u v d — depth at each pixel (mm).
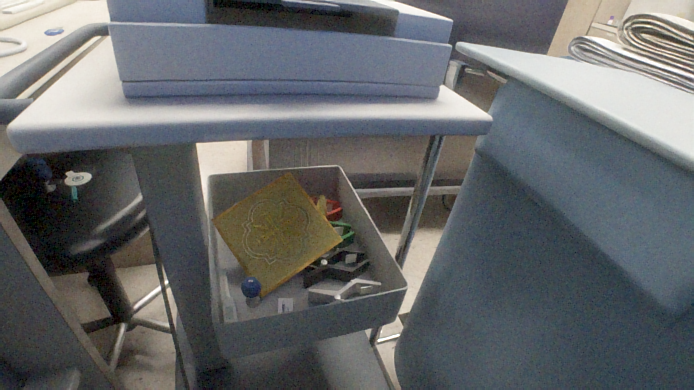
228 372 680
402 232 598
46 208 499
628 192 248
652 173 234
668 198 224
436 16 276
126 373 768
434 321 582
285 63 243
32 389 376
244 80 242
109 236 496
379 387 706
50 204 507
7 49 371
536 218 370
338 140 1102
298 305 528
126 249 983
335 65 257
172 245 452
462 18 952
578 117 290
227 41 219
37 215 483
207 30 211
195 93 233
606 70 490
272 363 713
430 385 596
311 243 564
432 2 902
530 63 376
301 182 712
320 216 585
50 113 187
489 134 383
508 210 407
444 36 281
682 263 215
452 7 924
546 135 316
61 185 548
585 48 723
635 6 2838
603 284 295
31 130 174
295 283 562
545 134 317
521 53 436
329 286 568
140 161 367
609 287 290
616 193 257
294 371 707
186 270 488
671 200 222
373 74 273
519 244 397
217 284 528
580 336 319
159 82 220
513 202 399
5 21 469
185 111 213
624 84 403
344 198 705
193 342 597
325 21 343
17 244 291
